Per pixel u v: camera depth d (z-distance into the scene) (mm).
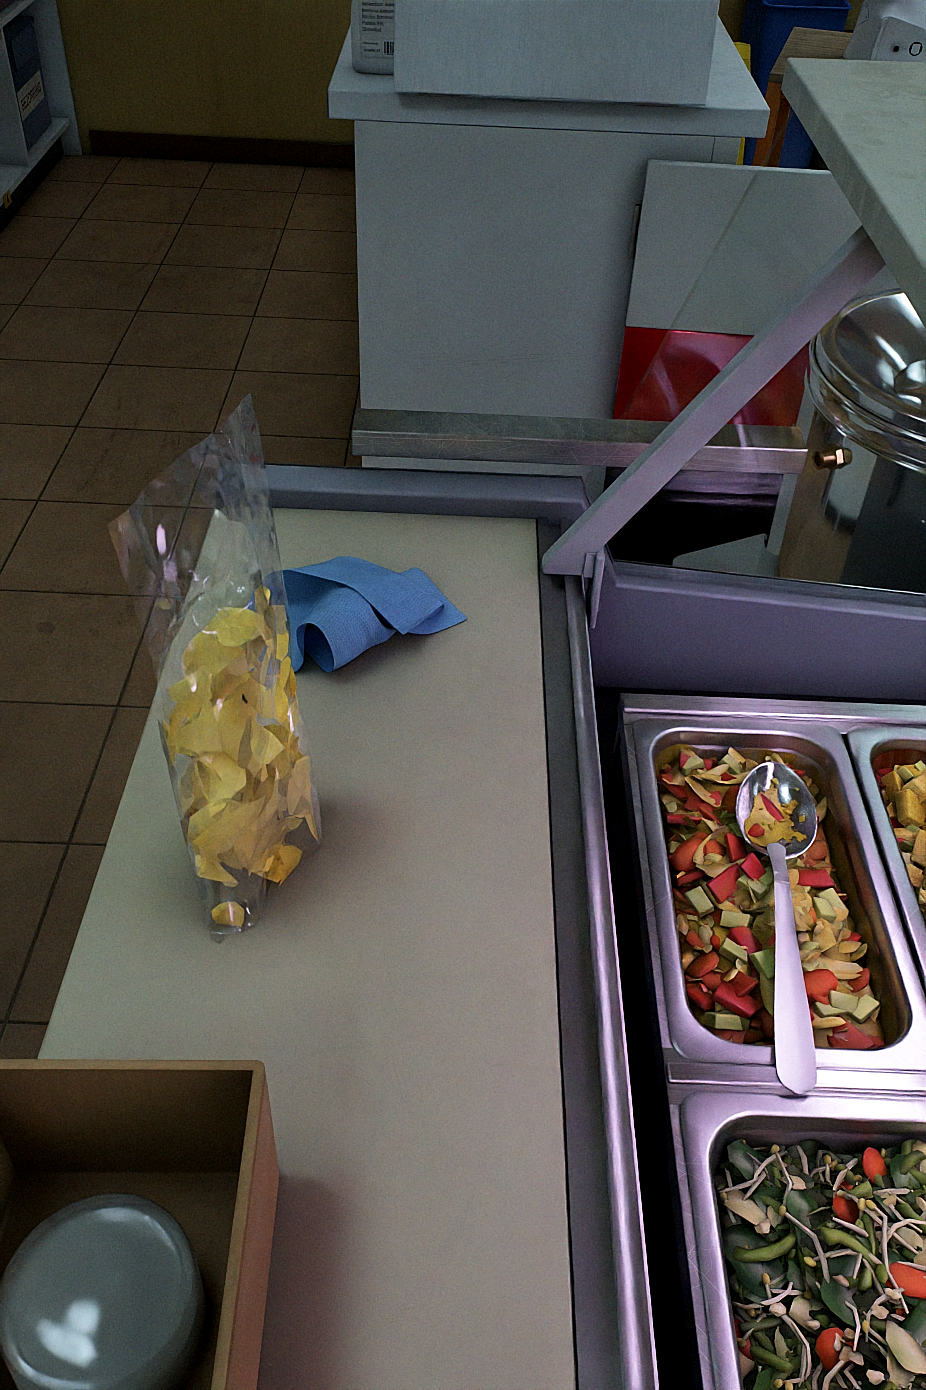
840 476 1345
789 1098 746
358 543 1037
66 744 2001
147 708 2077
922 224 624
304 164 4140
